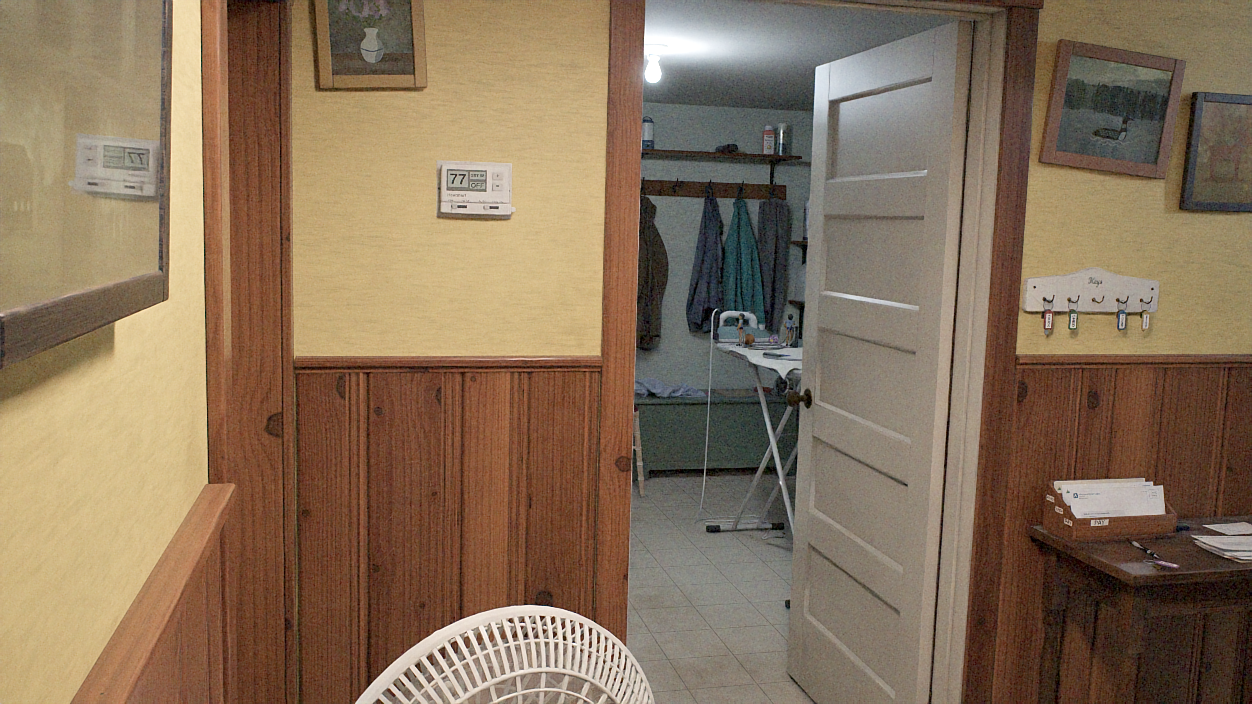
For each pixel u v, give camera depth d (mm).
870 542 2847
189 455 970
